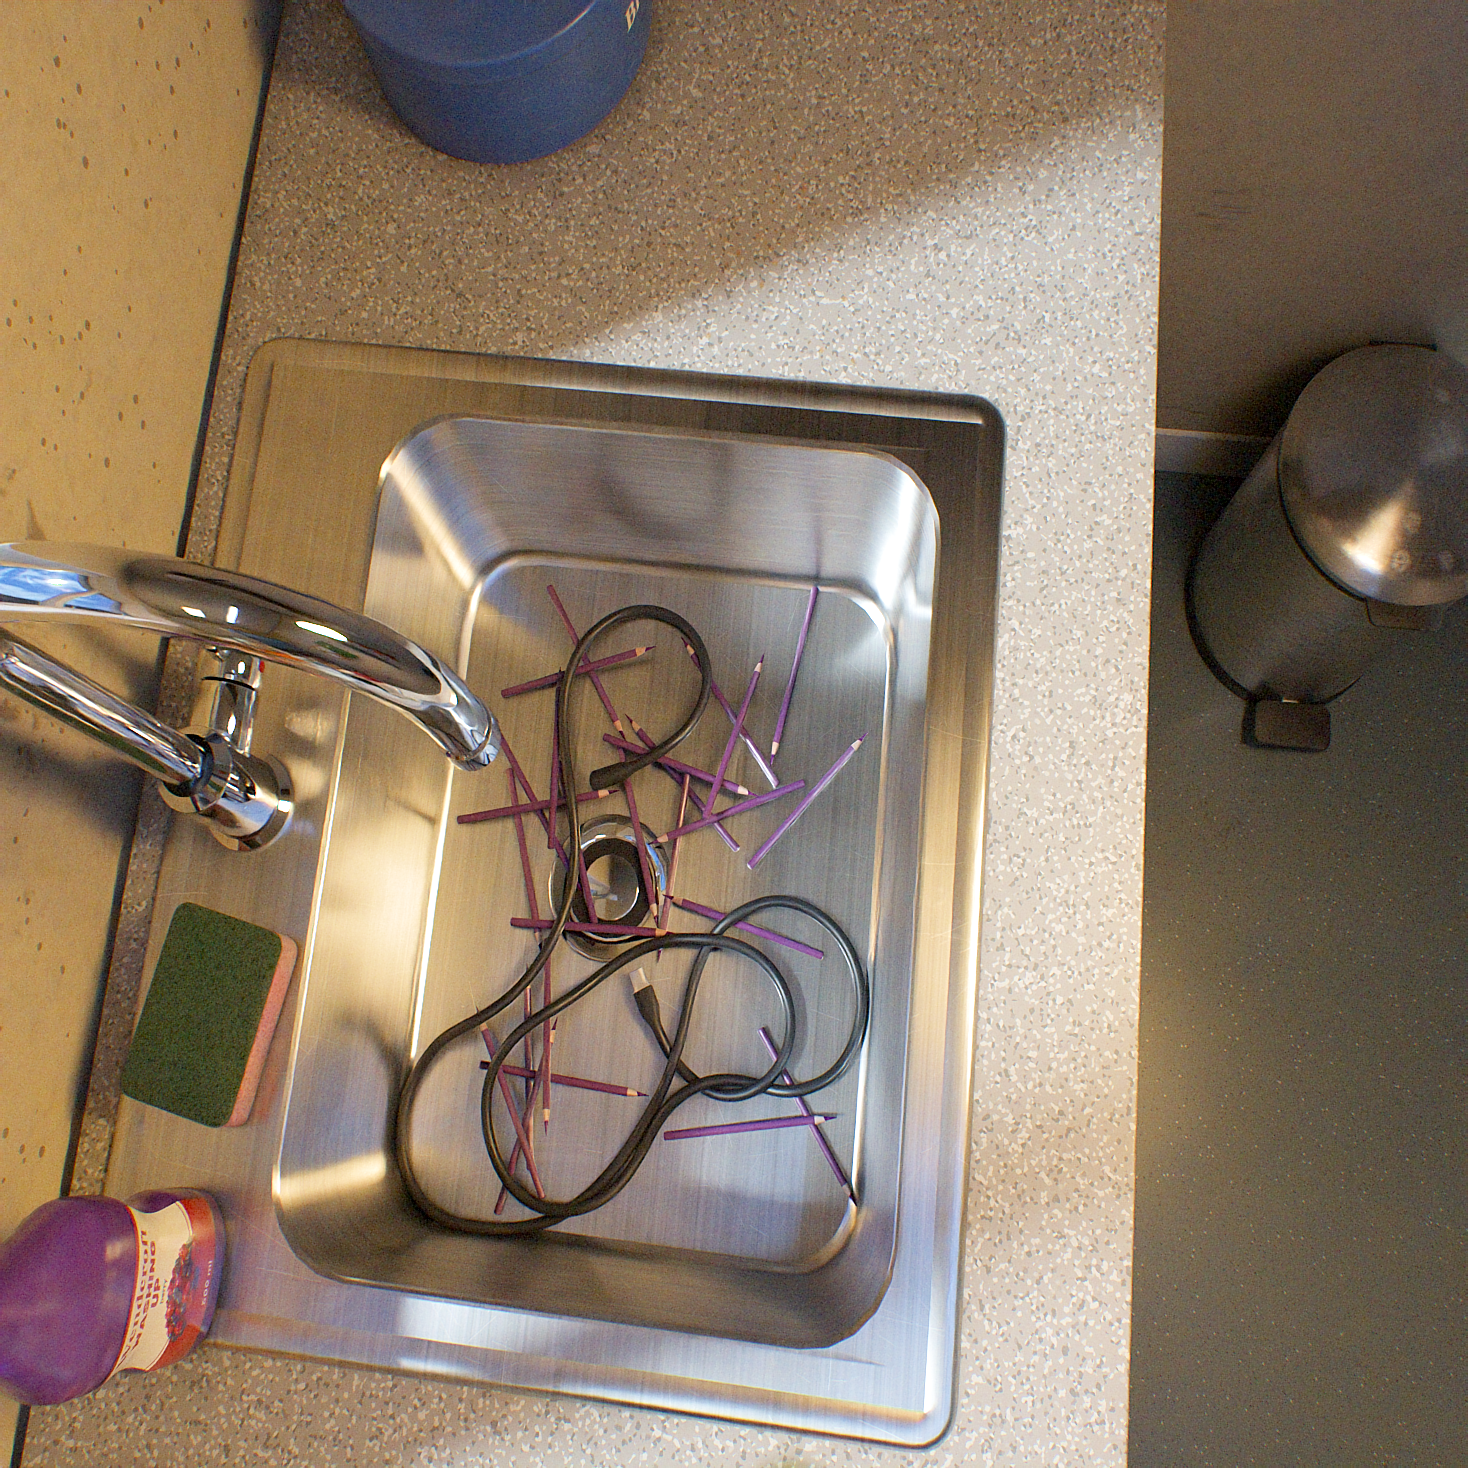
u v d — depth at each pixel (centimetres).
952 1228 69.9
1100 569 77.2
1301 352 146.2
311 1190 76.6
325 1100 78.5
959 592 77.2
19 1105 69.8
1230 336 145.0
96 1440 70.7
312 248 84.7
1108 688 75.8
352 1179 82.3
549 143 84.0
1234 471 171.1
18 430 65.4
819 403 80.1
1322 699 163.0
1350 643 142.9
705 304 82.2
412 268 84.0
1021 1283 69.5
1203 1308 152.3
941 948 73.1
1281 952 159.9
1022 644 76.6
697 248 83.0
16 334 64.7
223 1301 71.5
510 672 96.0
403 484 83.5
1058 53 84.3
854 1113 88.3
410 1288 71.3
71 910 73.2
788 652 95.1
